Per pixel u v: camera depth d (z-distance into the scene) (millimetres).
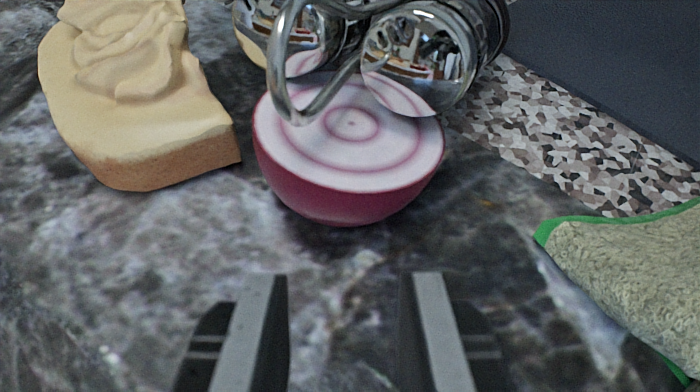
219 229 208
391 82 180
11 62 275
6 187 217
